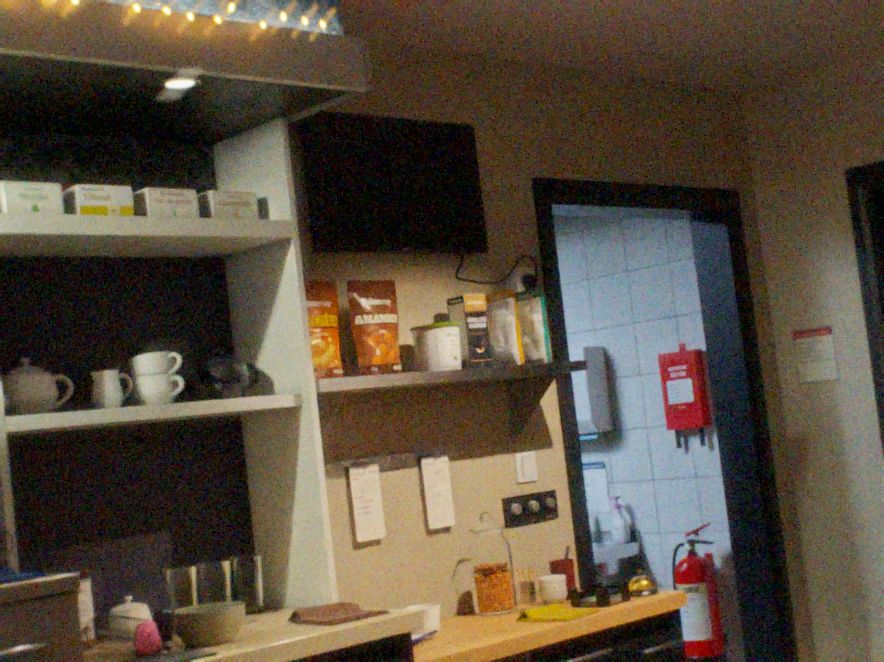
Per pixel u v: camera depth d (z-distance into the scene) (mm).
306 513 3215
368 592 3592
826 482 4865
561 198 4291
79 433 3088
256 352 3331
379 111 3831
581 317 5642
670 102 4755
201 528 3271
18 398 2835
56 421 2786
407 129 3816
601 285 5561
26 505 2982
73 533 3048
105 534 3100
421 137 3849
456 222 3900
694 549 5156
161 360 3052
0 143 3048
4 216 2733
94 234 2865
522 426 4001
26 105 2886
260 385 3325
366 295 3572
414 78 3939
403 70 3913
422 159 3841
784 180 4943
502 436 3997
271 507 3310
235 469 3357
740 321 4869
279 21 2990
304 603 3232
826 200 4826
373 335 3554
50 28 2527
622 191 4487
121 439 3158
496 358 3920
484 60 4146
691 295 5249
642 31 4082
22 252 2988
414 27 3779
